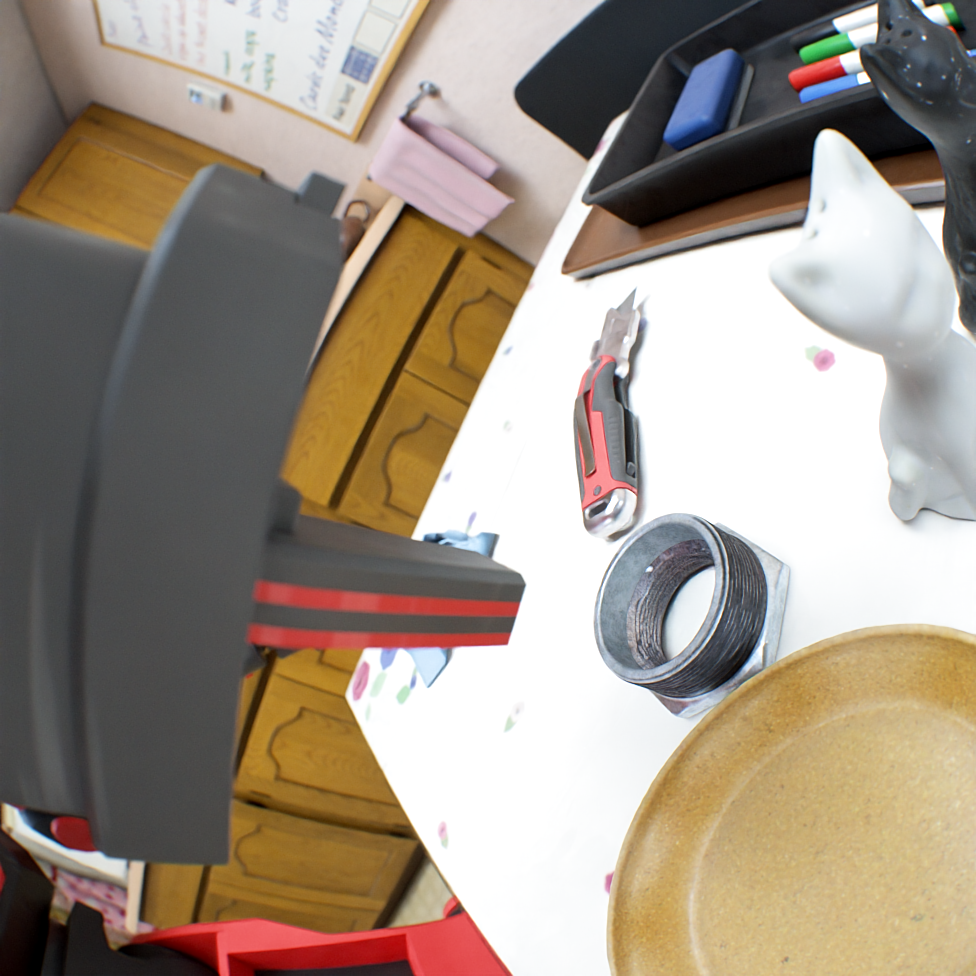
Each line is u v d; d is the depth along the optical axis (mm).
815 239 69
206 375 51
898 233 57
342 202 1344
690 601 193
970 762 71
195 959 254
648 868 129
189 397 50
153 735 52
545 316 441
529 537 315
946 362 73
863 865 82
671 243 288
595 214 417
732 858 118
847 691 113
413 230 1166
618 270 362
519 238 1236
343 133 981
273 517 78
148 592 51
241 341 53
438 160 911
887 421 105
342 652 1174
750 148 206
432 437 1237
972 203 75
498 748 249
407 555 94
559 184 968
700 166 242
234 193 54
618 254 335
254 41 690
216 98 892
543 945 155
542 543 301
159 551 51
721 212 263
